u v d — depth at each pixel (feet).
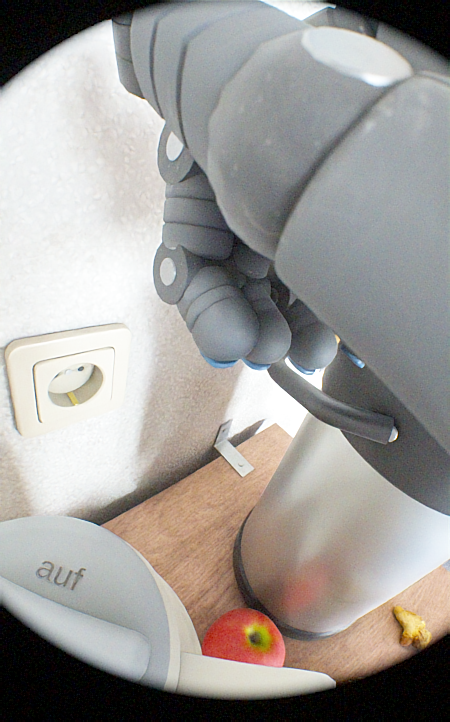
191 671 0.265
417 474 0.481
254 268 0.362
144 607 0.248
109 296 0.656
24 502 0.793
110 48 0.395
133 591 0.256
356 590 0.663
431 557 0.562
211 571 1.001
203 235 0.285
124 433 0.950
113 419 0.879
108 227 0.571
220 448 1.470
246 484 1.349
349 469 0.592
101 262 0.600
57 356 0.608
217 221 0.286
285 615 0.828
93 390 0.741
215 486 1.297
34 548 0.257
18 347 0.540
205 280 0.288
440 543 0.533
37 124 0.397
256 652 0.664
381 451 0.520
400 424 0.489
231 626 0.718
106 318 0.680
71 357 0.627
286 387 0.583
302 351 0.376
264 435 1.635
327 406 0.511
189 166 0.259
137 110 0.484
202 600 0.914
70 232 0.526
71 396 0.725
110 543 0.290
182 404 1.092
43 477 0.798
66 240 0.528
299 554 0.726
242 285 0.361
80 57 0.376
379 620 0.971
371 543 0.586
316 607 0.748
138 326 0.758
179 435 1.199
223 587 0.966
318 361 0.375
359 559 0.615
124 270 0.647
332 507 0.632
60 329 0.614
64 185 0.475
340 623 0.794
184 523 1.122
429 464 0.465
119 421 0.902
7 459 0.680
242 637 0.694
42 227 0.487
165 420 1.072
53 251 0.522
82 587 0.244
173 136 0.268
